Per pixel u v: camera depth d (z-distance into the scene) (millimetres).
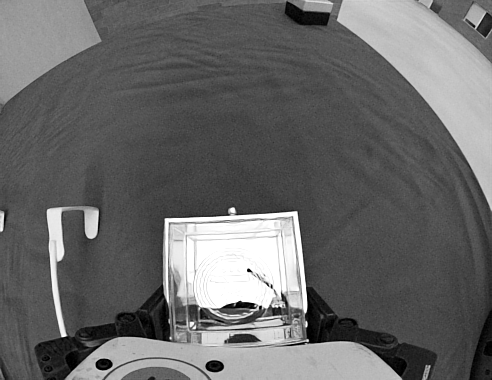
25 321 101
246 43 263
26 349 86
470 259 140
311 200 166
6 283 112
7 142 193
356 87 230
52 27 518
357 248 150
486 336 89
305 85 224
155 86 220
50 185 164
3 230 136
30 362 81
